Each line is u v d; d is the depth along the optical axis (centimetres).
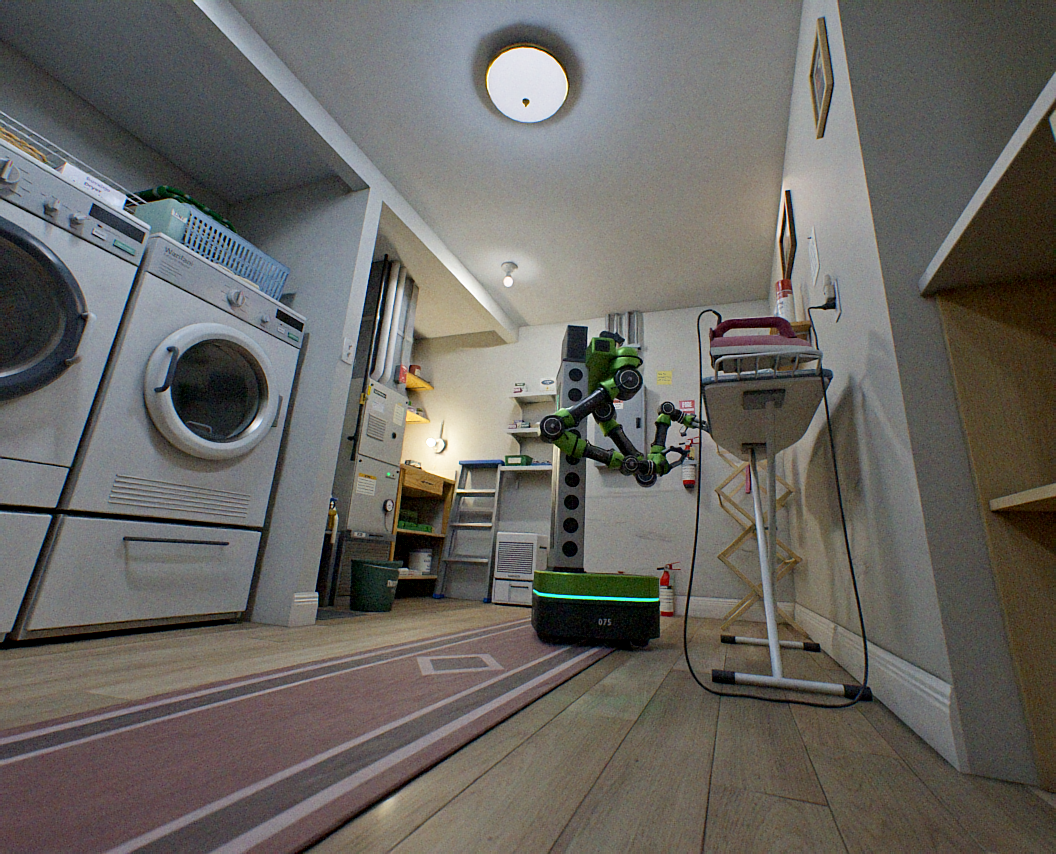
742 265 335.6
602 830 58.3
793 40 192.3
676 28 189.9
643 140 240.9
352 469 303.6
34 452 143.2
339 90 222.5
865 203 119.0
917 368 102.5
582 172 262.9
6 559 136.8
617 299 387.4
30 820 54.6
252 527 220.0
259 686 108.8
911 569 102.9
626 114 227.4
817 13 158.3
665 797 67.5
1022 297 98.3
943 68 119.4
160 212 186.1
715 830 59.9
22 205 143.8
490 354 443.5
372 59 207.7
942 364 101.2
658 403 379.7
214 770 67.7
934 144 114.8
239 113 237.0
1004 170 73.6
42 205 147.9
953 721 85.2
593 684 129.3
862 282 125.5
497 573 353.0
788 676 151.2
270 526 216.8
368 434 315.0
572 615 184.0
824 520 197.7
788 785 73.5
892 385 107.7
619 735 91.1
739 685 136.0
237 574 198.6
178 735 79.4
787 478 320.3
